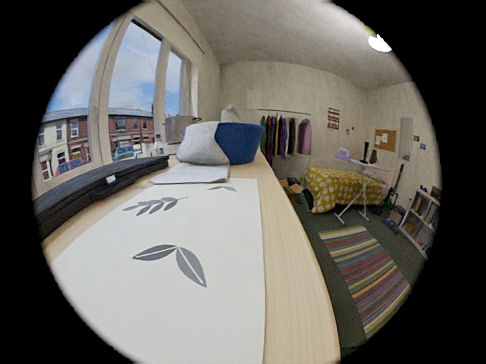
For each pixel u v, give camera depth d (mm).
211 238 96
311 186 1839
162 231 99
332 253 865
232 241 94
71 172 232
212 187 204
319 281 54
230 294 53
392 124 947
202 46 988
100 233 74
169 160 524
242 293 53
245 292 54
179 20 356
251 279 62
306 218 1461
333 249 907
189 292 51
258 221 119
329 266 747
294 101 1919
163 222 112
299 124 1920
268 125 1830
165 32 365
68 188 90
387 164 1309
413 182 602
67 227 54
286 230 106
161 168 351
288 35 806
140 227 99
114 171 189
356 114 1670
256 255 80
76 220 74
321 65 1319
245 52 1415
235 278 63
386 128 1157
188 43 697
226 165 354
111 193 148
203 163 364
